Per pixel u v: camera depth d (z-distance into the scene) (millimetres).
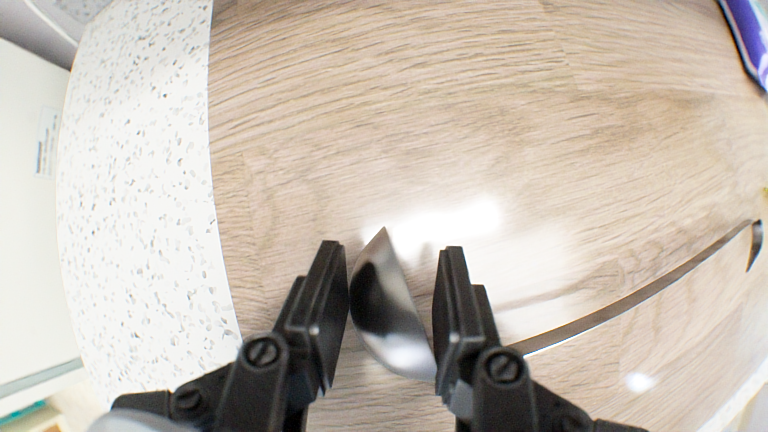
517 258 135
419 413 134
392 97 142
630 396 126
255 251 142
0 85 91
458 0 143
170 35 153
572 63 138
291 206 142
